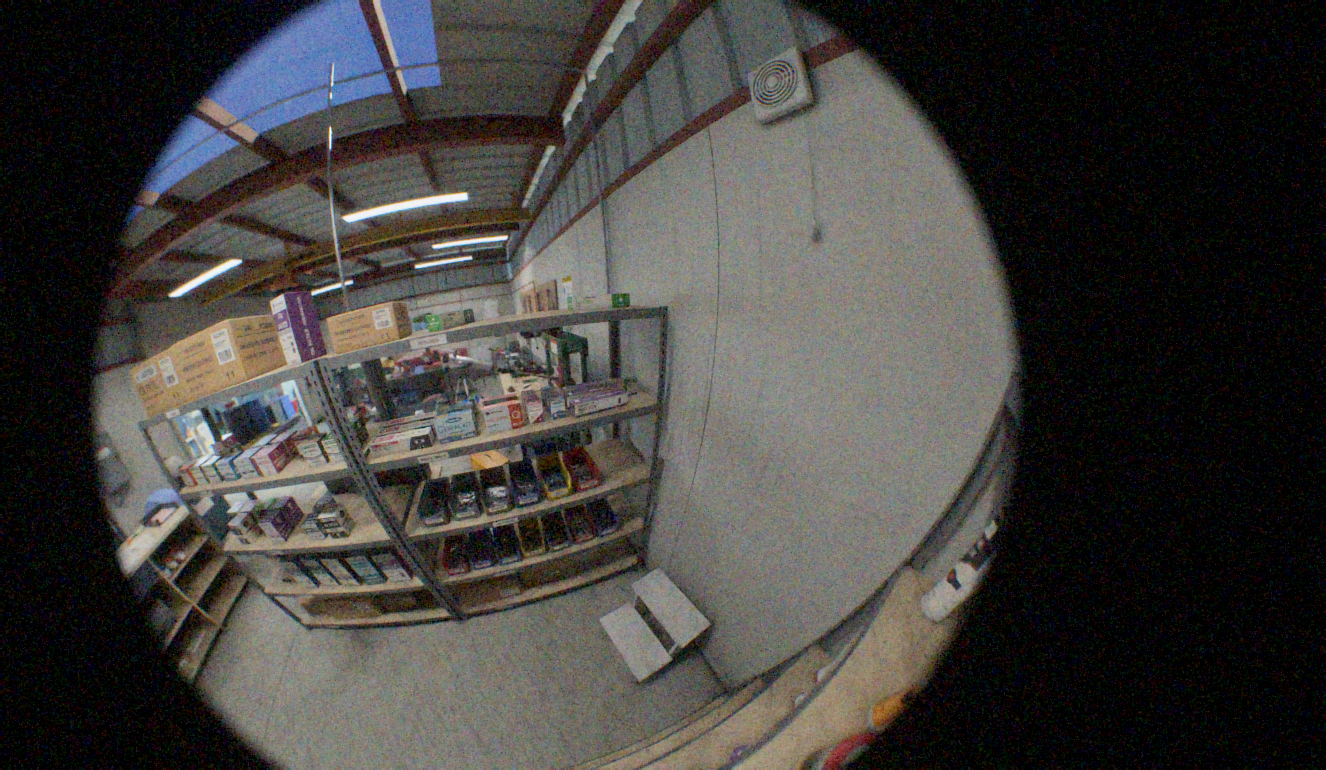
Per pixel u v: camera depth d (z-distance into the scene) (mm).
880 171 191
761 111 328
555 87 1110
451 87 967
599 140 1176
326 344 5350
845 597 366
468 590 1281
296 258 2203
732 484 815
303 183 1247
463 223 2742
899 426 288
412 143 1186
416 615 1264
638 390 1256
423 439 899
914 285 216
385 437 890
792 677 330
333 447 810
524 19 546
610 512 1491
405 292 5648
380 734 598
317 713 579
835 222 327
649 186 874
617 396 1074
